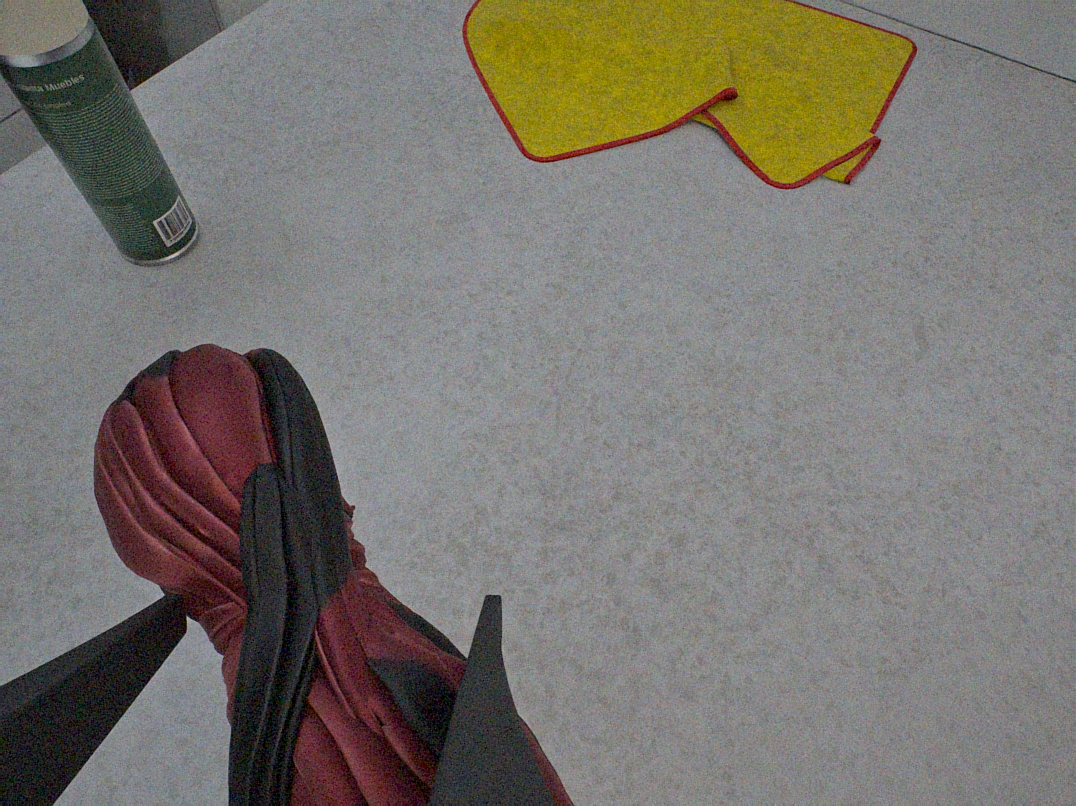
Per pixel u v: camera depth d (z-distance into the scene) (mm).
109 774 349
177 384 189
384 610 169
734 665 379
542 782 100
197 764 352
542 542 412
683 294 508
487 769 102
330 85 623
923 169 577
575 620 390
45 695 127
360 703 148
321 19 672
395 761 143
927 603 397
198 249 524
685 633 387
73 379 465
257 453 178
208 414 180
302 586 164
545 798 96
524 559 407
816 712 367
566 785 349
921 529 419
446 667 161
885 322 497
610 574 403
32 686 128
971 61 652
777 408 460
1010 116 612
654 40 637
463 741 109
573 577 402
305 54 645
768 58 646
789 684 374
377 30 665
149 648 159
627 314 498
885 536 417
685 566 406
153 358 474
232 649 166
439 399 461
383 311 497
